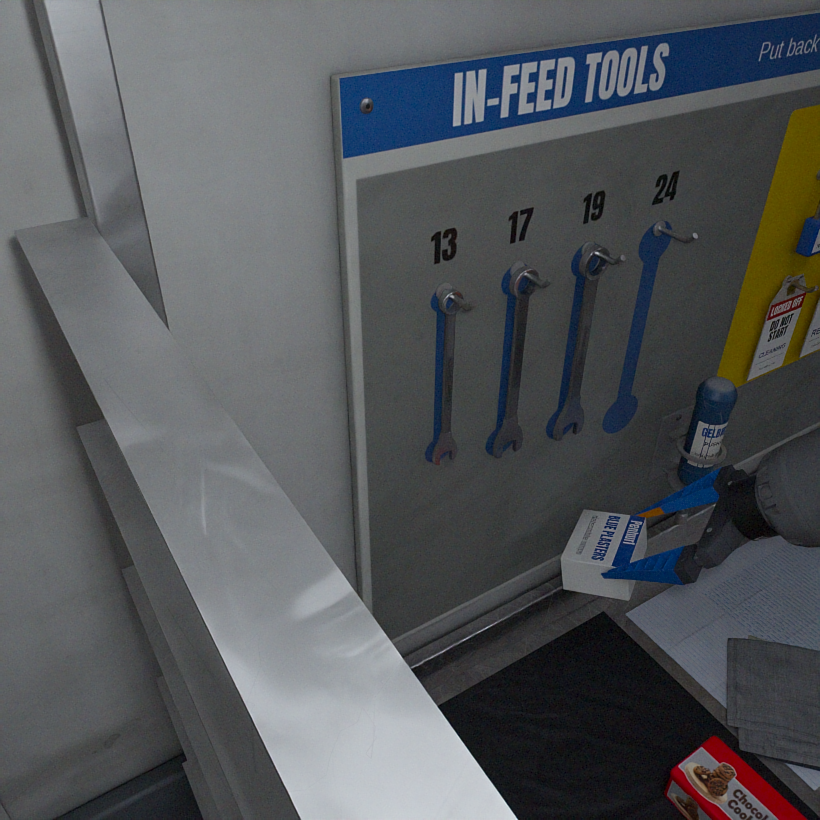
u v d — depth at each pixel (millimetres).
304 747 161
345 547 779
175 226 516
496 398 763
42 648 636
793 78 760
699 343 915
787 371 1076
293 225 563
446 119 569
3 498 549
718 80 704
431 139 570
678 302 849
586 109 636
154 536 384
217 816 517
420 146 569
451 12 545
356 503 738
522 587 1014
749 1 697
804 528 677
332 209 574
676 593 1104
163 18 449
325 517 740
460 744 161
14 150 442
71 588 621
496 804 151
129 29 443
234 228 539
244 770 285
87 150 363
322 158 549
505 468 831
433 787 154
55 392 530
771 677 977
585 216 700
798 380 1109
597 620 1064
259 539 210
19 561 582
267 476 231
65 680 667
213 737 296
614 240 739
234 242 545
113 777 765
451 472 784
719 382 895
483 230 643
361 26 515
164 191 500
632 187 715
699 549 734
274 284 580
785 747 902
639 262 776
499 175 623
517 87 588
